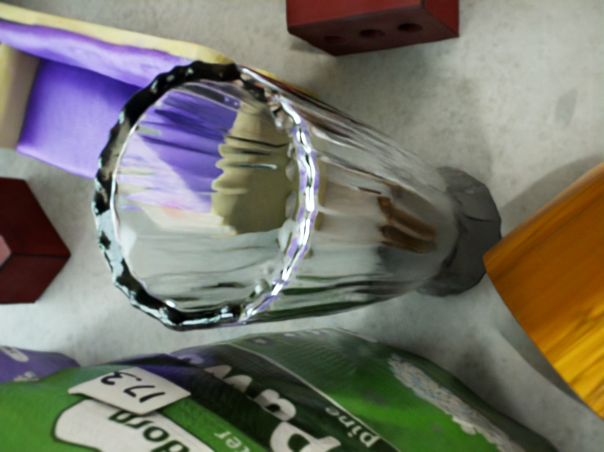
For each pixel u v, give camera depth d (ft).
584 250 0.894
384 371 1.063
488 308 1.264
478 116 1.290
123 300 1.670
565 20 1.226
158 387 0.780
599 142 1.190
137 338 1.644
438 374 1.212
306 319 1.436
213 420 0.755
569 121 1.214
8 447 0.708
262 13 1.524
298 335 1.095
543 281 0.911
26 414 0.732
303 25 1.273
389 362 1.116
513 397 1.235
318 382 0.943
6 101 1.591
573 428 1.186
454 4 1.292
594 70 1.199
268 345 1.011
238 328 1.513
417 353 1.322
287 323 1.457
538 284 0.913
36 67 1.627
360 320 1.380
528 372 1.225
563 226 0.932
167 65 1.216
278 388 0.878
